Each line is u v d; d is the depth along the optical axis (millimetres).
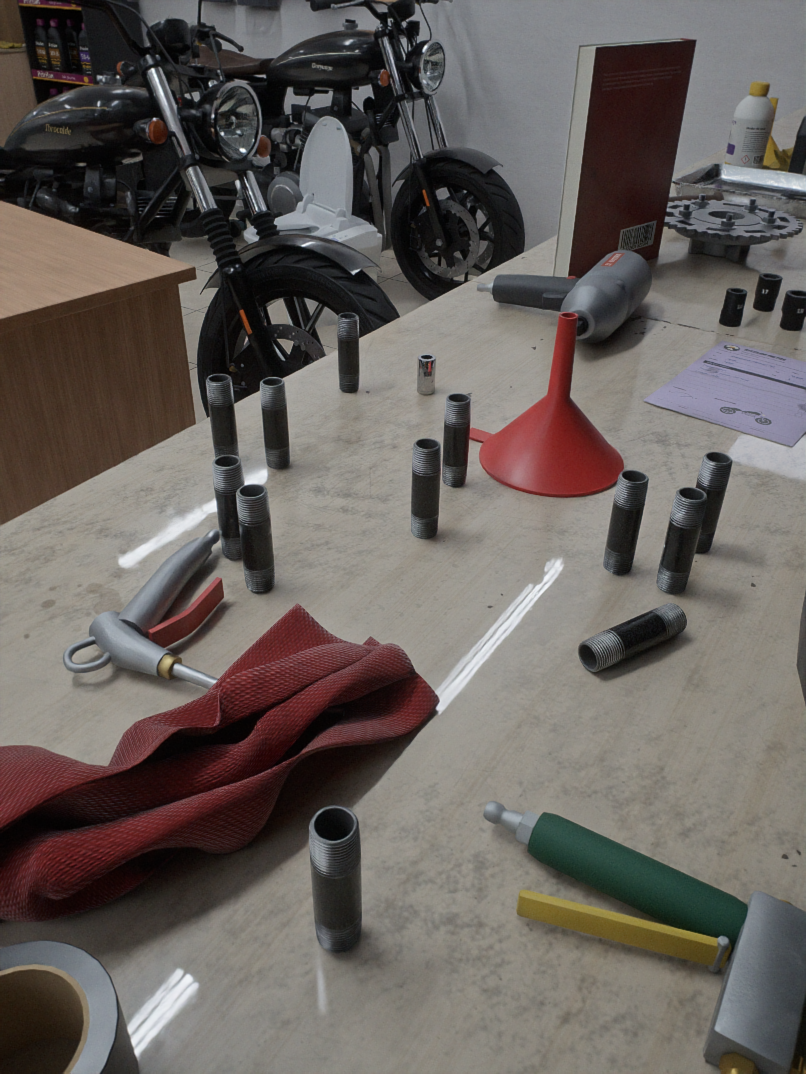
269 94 3822
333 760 480
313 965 383
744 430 821
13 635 561
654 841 440
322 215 3319
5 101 4578
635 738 498
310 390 879
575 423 726
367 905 408
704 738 499
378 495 713
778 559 648
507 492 721
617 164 1133
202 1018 363
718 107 3189
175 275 1609
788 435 814
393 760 481
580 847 409
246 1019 363
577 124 1072
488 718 508
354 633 569
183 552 605
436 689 527
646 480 588
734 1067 334
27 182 2524
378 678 495
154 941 391
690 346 998
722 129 3215
